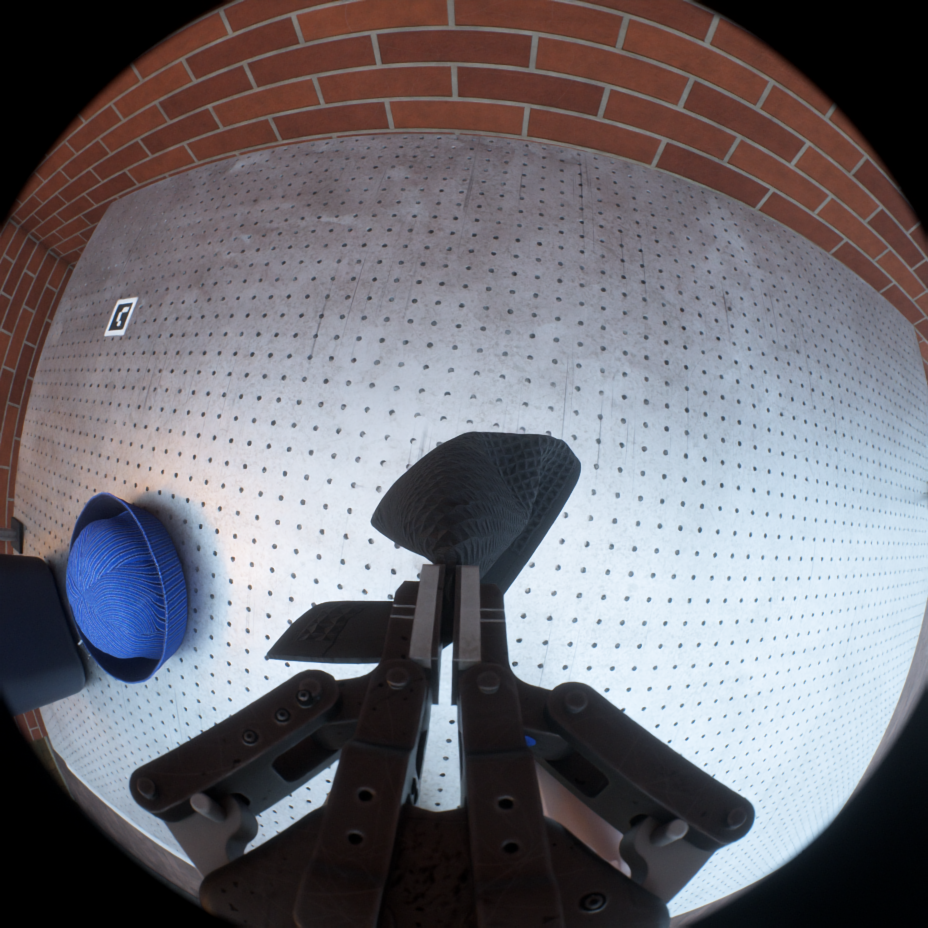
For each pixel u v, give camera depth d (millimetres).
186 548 377
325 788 335
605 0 188
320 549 375
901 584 338
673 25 190
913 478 360
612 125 432
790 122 251
